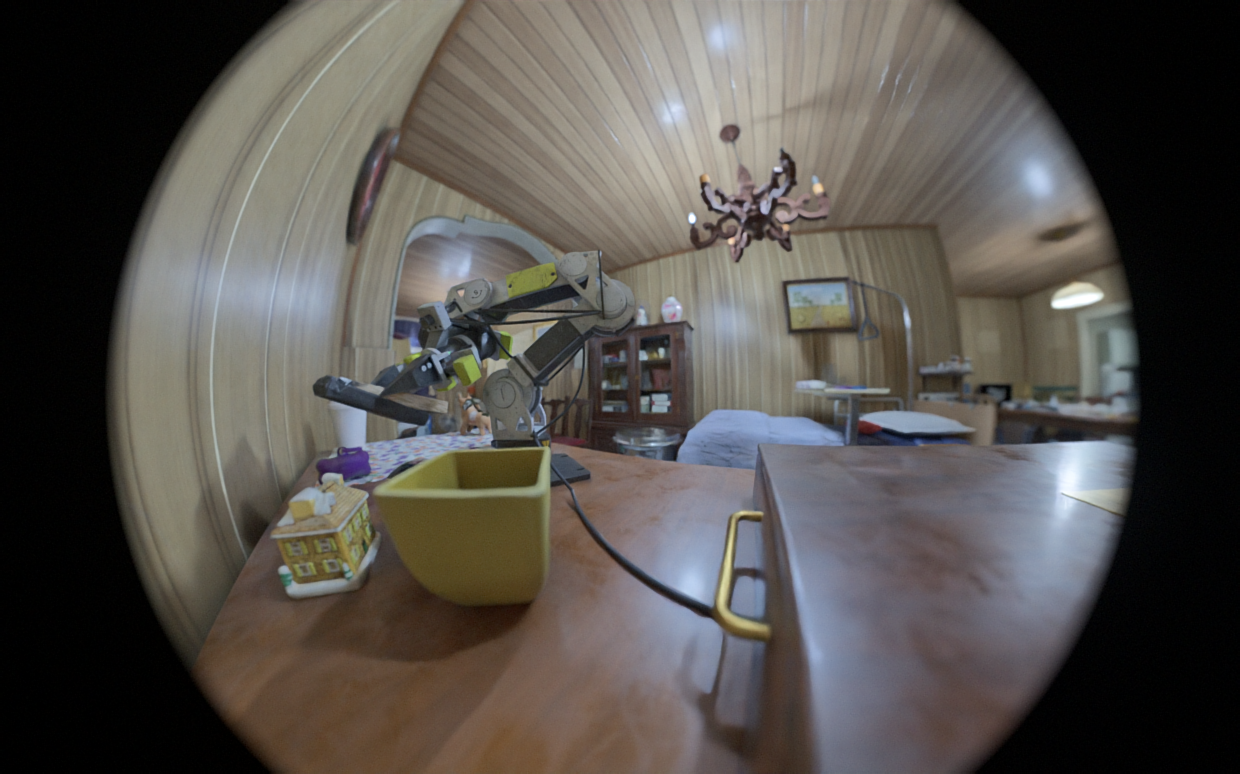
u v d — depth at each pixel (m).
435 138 0.716
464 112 0.627
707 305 2.219
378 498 0.065
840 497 0.094
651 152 1.065
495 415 0.277
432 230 1.184
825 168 0.901
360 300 0.787
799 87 0.477
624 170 1.225
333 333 0.516
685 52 0.445
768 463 0.168
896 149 0.545
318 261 0.243
